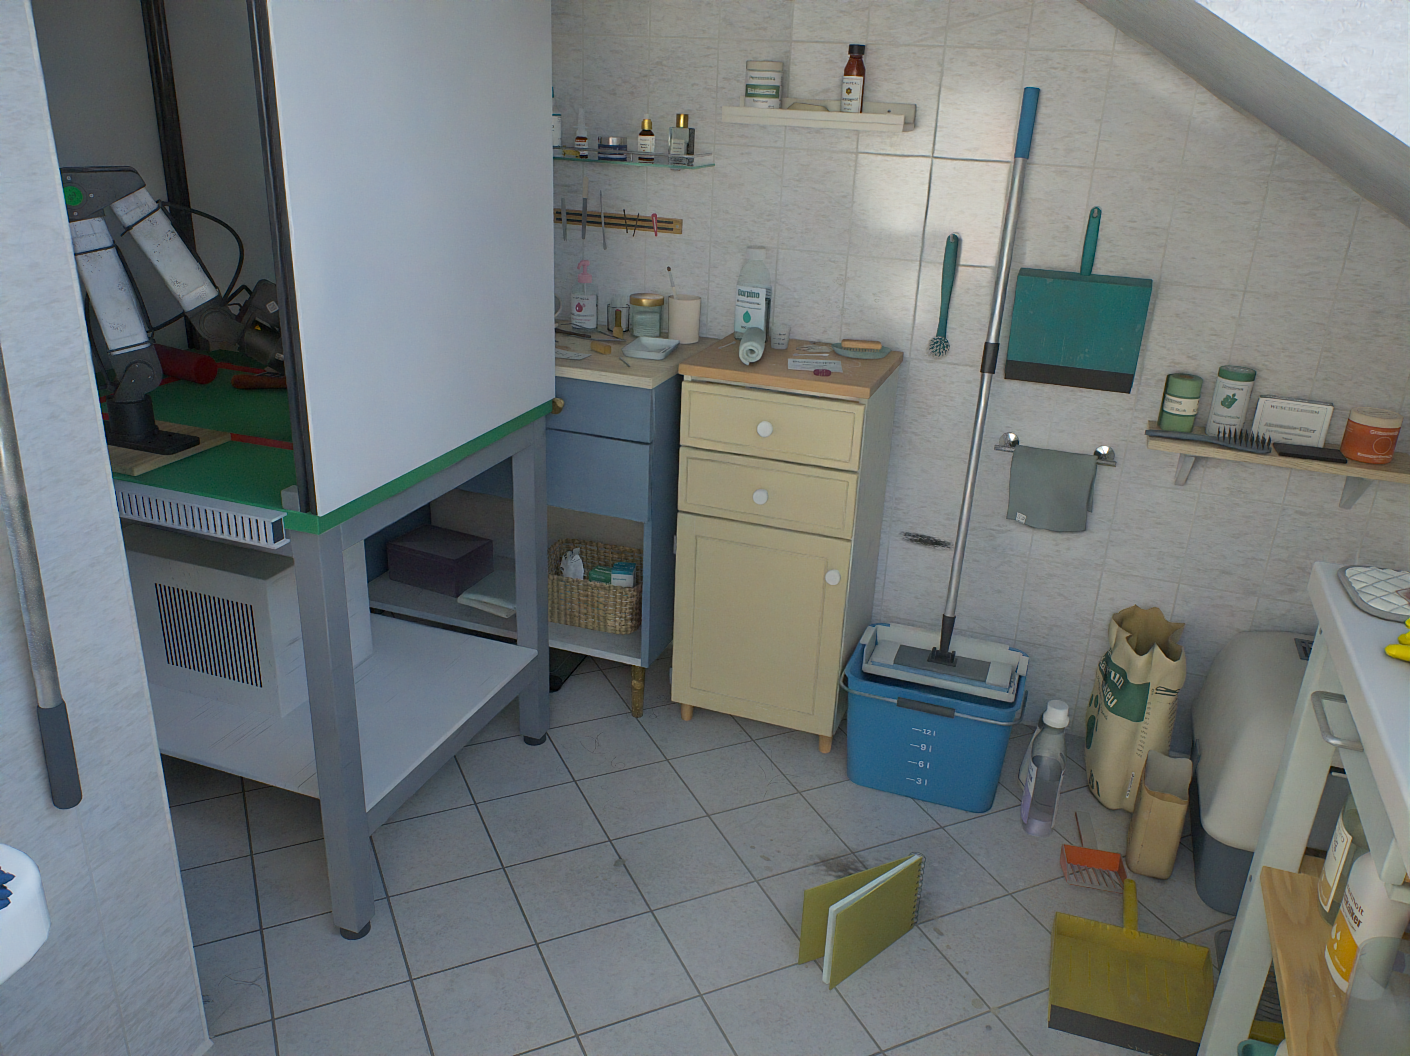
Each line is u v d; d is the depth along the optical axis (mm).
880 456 2291
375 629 2306
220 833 2040
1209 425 2103
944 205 2193
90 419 1236
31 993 1291
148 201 1590
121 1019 1434
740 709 2363
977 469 2205
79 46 1982
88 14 1989
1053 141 2087
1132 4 1384
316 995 1695
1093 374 2163
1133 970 1811
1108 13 1899
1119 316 2090
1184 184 2036
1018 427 2294
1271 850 1353
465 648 2246
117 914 1397
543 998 1708
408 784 1863
